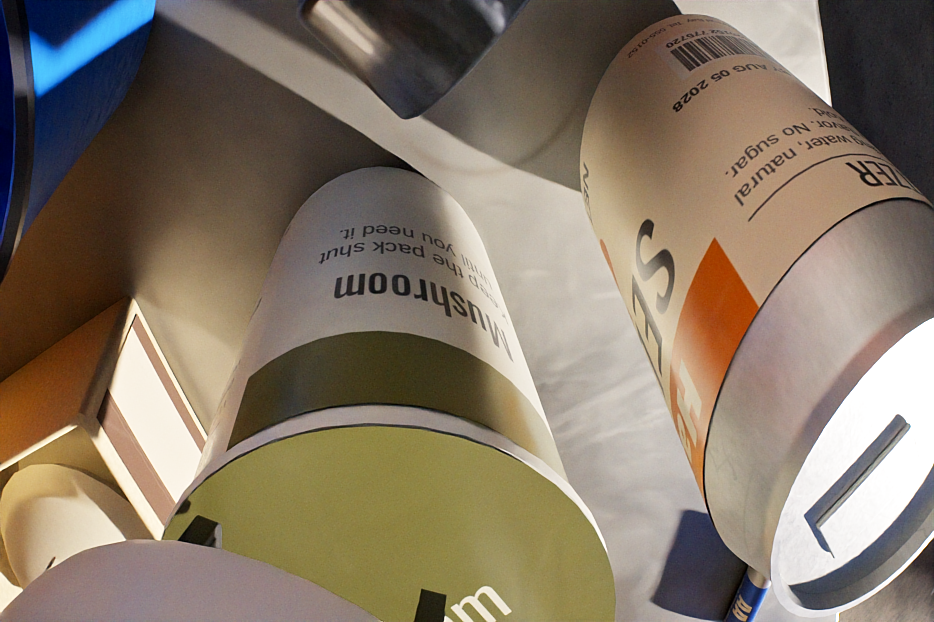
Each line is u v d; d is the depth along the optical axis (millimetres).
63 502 176
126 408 177
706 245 113
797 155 106
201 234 192
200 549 67
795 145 108
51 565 182
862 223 89
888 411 90
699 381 109
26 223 109
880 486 96
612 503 262
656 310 128
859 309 85
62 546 179
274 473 97
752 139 115
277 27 169
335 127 184
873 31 1092
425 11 103
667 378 125
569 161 197
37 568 182
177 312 202
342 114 182
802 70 190
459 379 115
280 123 181
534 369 228
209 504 99
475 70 181
